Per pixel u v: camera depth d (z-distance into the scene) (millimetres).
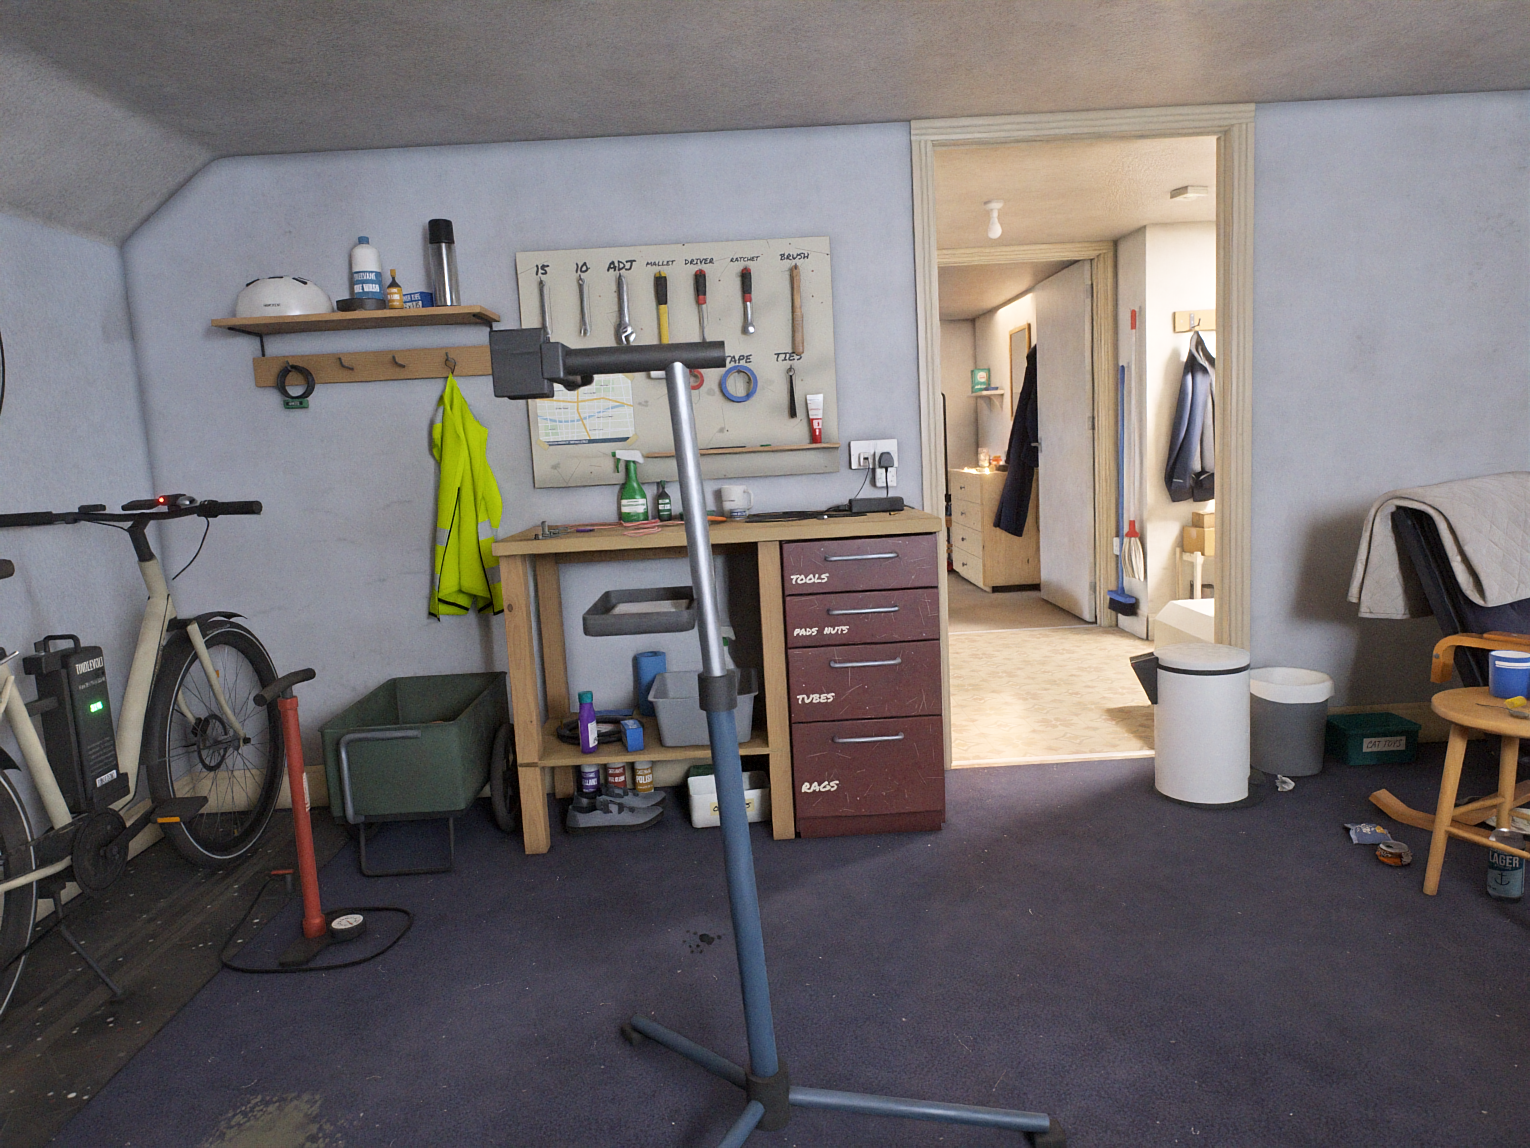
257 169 3058
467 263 3104
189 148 2922
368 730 2622
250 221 3077
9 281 2599
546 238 3098
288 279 2923
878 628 2728
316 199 3072
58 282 2786
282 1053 1921
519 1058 1864
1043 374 6223
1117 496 5441
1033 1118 1559
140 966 2284
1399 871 2422
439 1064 1858
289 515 3194
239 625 2927
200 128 2788
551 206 3086
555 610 3176
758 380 3133
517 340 1359
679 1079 1776
